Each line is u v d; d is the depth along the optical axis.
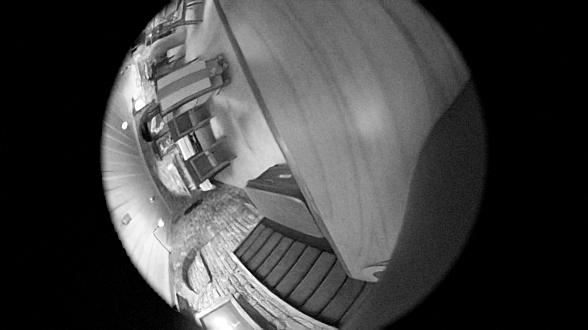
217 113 2.003
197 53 1.608
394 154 0.068
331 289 0.521
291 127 0.109
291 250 0.934
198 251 1.601
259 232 1.274
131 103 2.242
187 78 0.933
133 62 1.638
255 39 0.082
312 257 0.800
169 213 3.560
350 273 0.204
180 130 1.689
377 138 0.071
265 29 0.073
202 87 1.089
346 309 0.347
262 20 0.069
